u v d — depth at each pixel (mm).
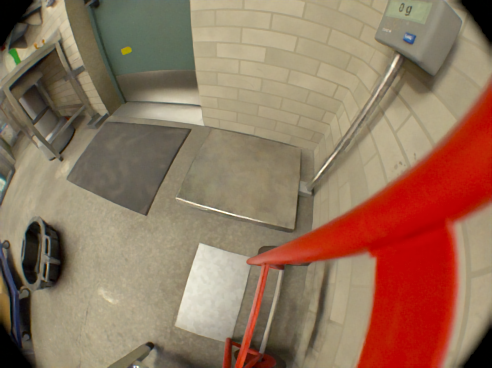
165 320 438
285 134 873
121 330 365
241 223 675
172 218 657
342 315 276
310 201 752
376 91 262
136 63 757
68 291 366
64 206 587
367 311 210
